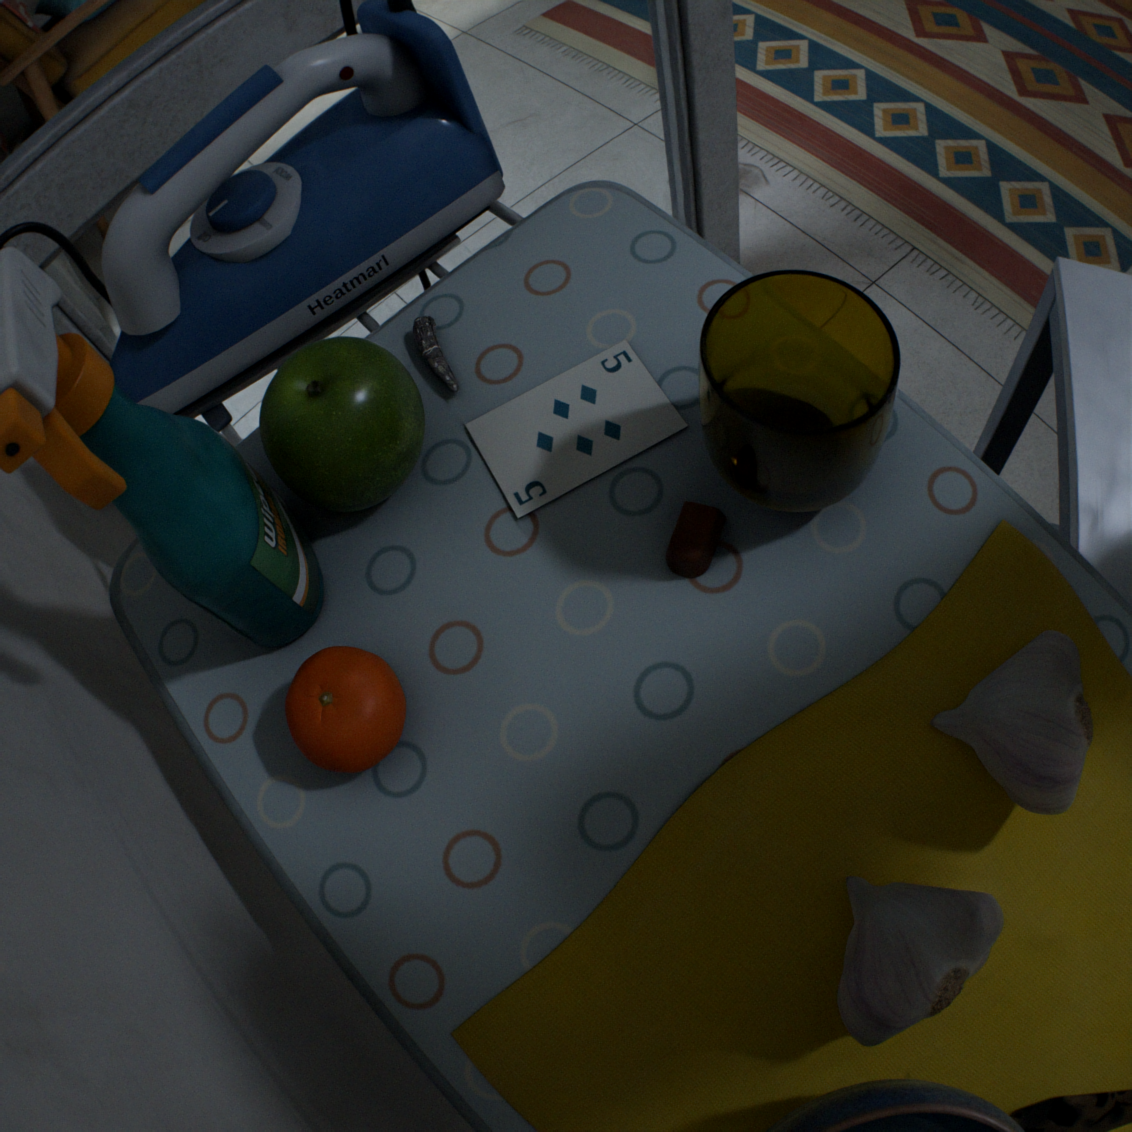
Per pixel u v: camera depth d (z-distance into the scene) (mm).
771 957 329
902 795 343
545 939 345
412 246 472
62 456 232
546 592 397
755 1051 316
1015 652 356
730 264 448
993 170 1500
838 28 1707
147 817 384
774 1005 322
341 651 368
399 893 359
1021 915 317
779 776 354
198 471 317
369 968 349
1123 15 1669
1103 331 598
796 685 367
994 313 1389
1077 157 1493
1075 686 306
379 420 378
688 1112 311
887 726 354
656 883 346
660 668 378
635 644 383
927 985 272
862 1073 306
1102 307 605
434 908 355
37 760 321
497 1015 335
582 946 341
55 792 317
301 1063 326
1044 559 367
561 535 406
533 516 411
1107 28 1649
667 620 385
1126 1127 271
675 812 354
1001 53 1631
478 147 453
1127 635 349
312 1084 318
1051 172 1484
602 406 425
